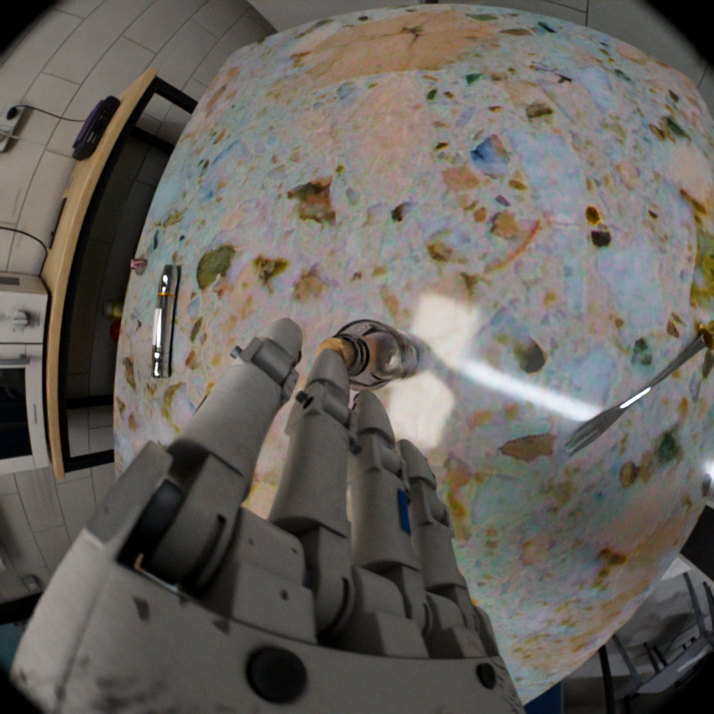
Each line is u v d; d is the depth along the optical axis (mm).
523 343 182
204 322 301
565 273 167
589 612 142
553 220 168
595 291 159
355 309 231
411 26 194
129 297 384
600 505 154
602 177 145
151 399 353
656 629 425
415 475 86
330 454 58
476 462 195
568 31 114
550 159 163
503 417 188
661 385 136
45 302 402
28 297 357
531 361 180
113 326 807
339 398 83
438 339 206
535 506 176
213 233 298
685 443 121
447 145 196
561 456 170
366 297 227
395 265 217
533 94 158
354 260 230
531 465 179
